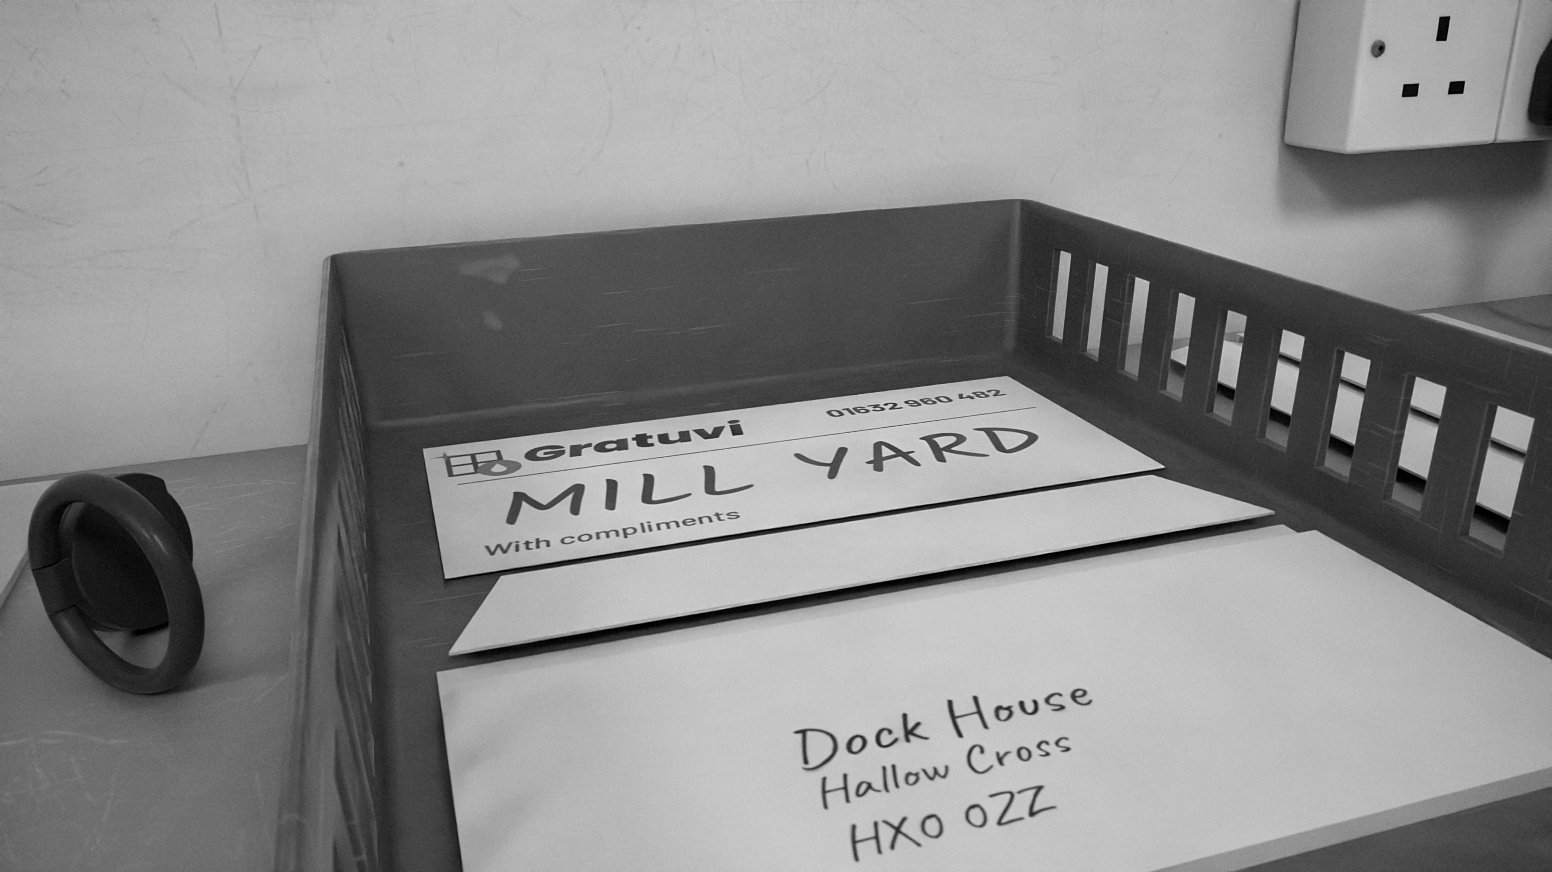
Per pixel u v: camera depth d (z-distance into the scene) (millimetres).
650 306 437
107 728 259
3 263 380
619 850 206
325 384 267
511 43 405
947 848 205
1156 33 476
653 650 268
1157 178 497
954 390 443
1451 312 550
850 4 436
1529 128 497
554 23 407
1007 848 204
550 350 430
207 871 216
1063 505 335
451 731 241
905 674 257
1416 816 215
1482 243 561
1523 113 494
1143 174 495
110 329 396
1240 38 488
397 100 400
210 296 402
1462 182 546
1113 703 245
